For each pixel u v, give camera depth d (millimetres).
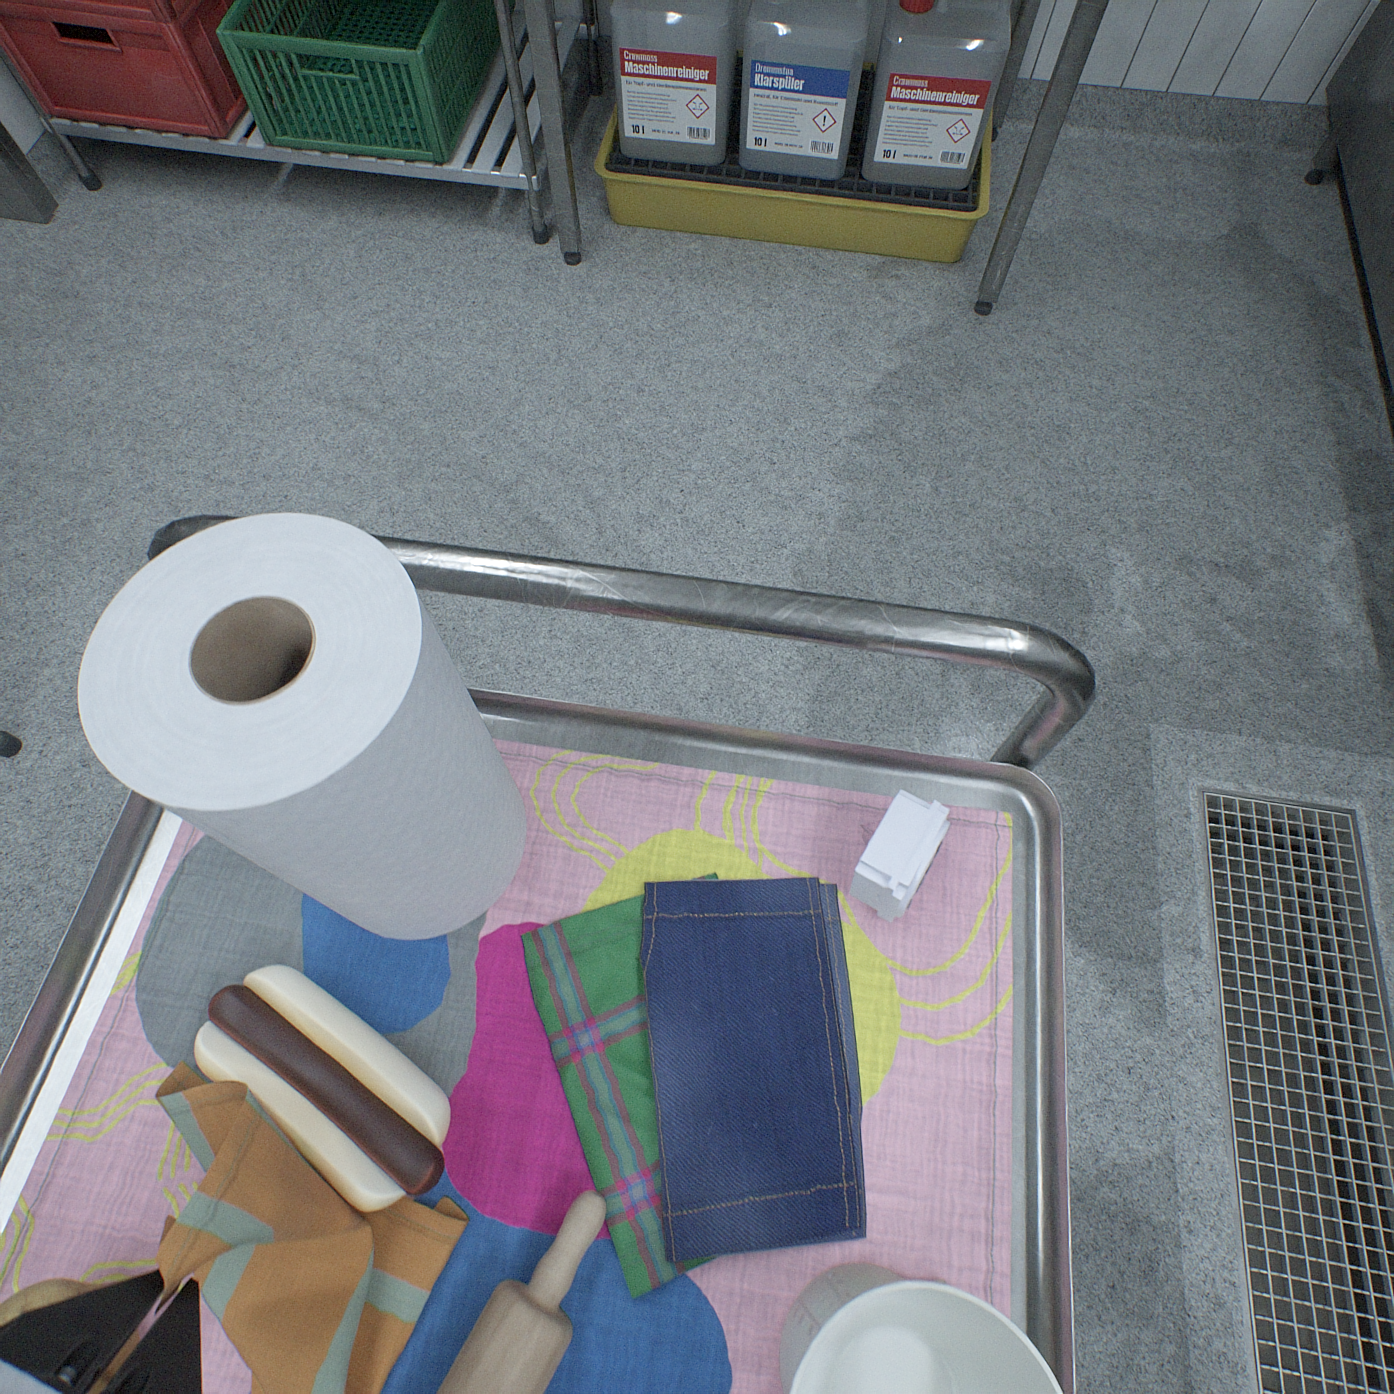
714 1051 470
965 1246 441
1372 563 1620
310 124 1808
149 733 308
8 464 1691
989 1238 443
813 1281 428
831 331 1863
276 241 1973
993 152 2133
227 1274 411
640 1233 437
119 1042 478
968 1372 354
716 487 1680
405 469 1693
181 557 340
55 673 1497
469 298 1898
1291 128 2087
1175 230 2015
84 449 1709
